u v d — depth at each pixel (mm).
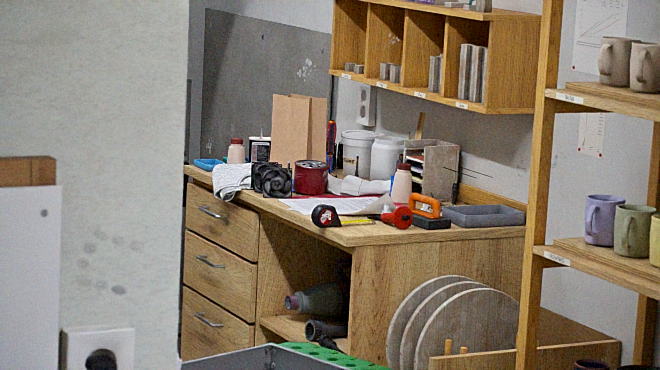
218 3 6158
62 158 1830
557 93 3568
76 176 1842
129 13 1836
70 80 1818
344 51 4993
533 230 3670
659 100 3331
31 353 1818
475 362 3812
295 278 4664
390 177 4802
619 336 4017
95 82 1832
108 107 1845
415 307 4113
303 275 4674
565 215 4203
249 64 5849
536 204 3658
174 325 1932
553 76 3616
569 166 4180
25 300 1803
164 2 1853
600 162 4062
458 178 4664
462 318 4010
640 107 3346
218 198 4662
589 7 4079
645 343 3879
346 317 4637
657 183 3808
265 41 5721
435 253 4187
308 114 4761
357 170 4866
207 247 4877
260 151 4888
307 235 4656
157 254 1905
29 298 1805
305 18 5505
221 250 4784
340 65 4995
